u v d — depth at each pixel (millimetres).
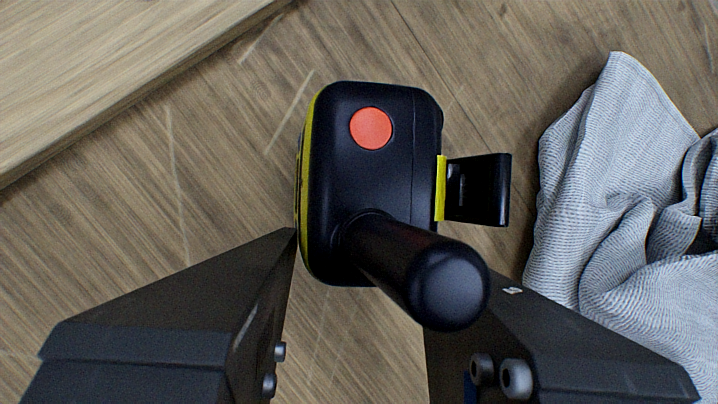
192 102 226
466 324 55
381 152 107
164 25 206
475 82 259
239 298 75
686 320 219
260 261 101
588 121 242
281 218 238
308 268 114
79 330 59
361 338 249
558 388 61
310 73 238
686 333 216
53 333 58
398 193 108
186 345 59
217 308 69
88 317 62
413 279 54
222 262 97
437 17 252
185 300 72
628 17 279
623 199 253
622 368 64
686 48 288
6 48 193
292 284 240
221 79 229
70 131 201
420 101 111
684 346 216
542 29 266
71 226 217
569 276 236
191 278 83
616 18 277
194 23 209
